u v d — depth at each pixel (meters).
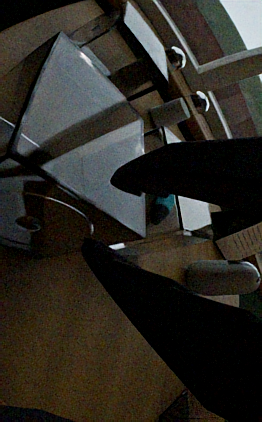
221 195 0.074
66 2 0.431
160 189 0.089
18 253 0.157
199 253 0.434
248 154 0.063
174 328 0.054
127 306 0.064
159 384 0.241
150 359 0.241
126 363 0.210
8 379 0.119
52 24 0.243
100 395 0.172
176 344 0.051
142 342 0.238
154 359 0.247
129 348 0.220
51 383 0.142
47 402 0.132
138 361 0.225
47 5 0.437
